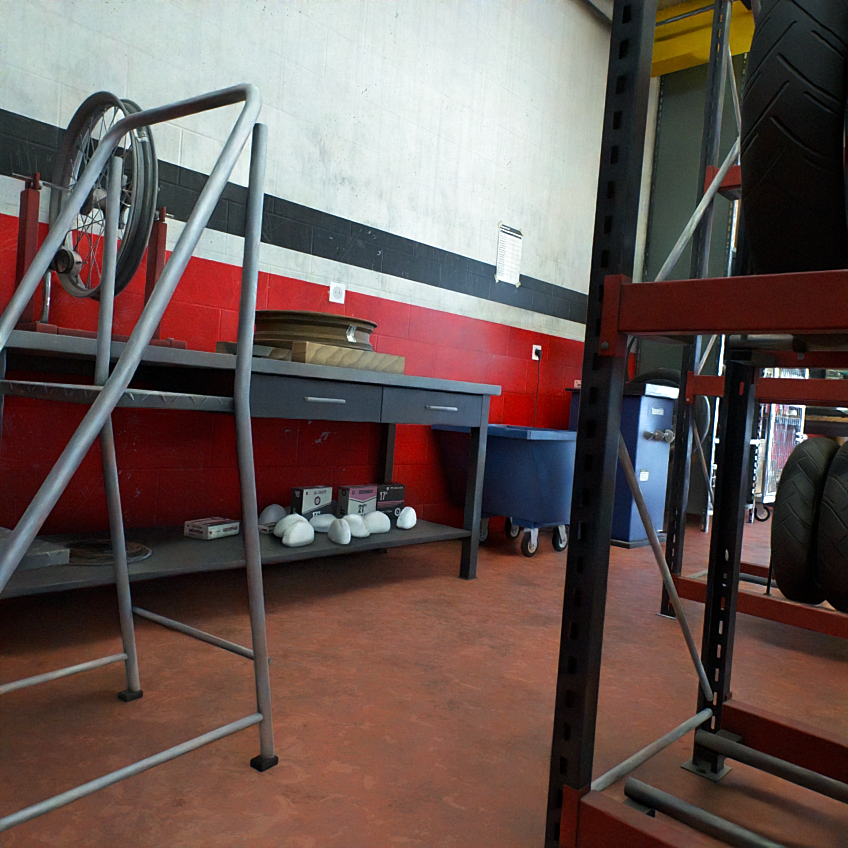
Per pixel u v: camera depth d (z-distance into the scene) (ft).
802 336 3.582
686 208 16.056
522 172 13.077
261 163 4.050
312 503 8.954
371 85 10.331
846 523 7.332
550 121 13.591
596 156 14.865
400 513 9.421
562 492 11.272
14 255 7.152
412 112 10.959
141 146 6.124
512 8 12.519
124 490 8.127
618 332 3.406
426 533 9.194
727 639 4.796
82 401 3.563
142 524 8.311
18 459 7.312
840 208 3.024
